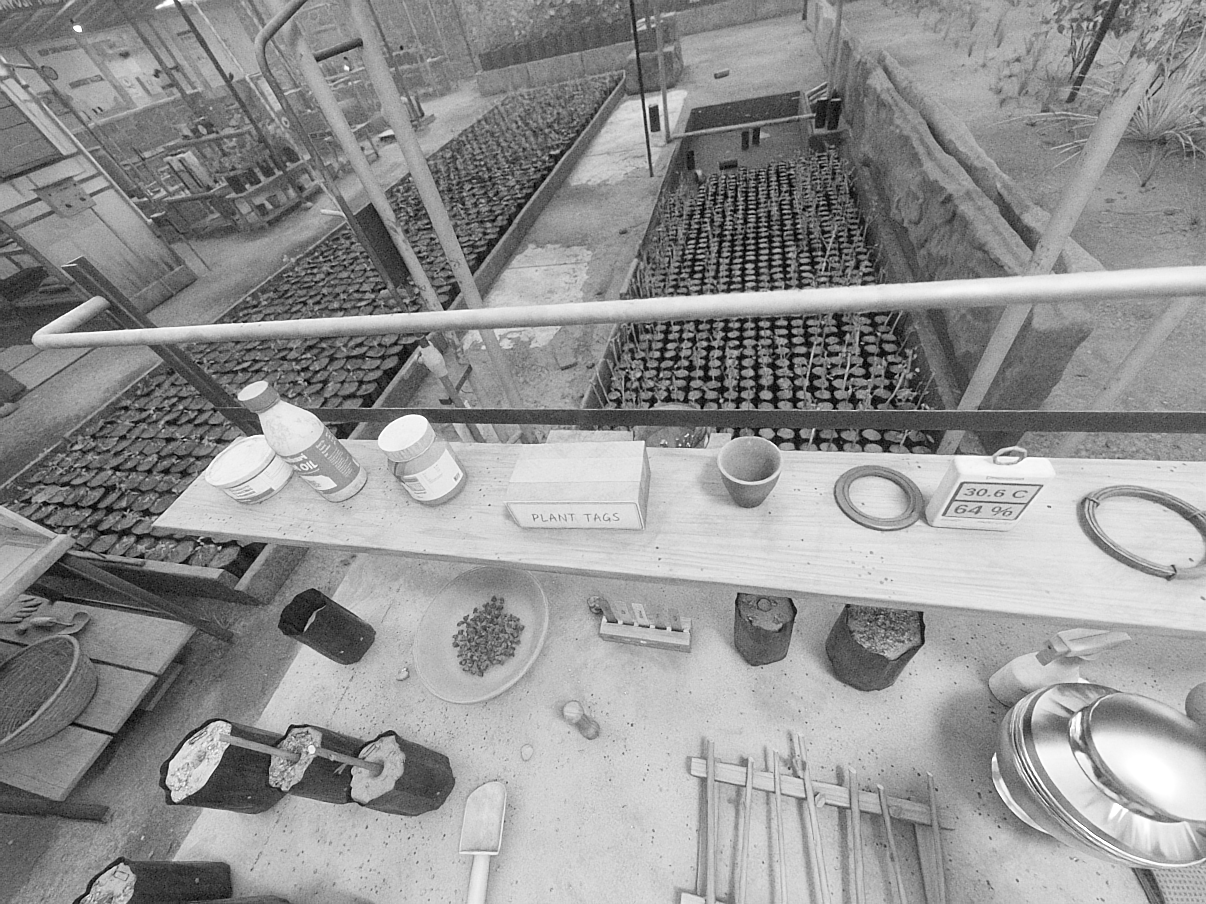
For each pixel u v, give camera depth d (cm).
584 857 67.1
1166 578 41.8
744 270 337.2
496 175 499.4
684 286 331.5
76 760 152.8
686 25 1013.9
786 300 33.5
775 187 418.1
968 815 62.8
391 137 839.5
